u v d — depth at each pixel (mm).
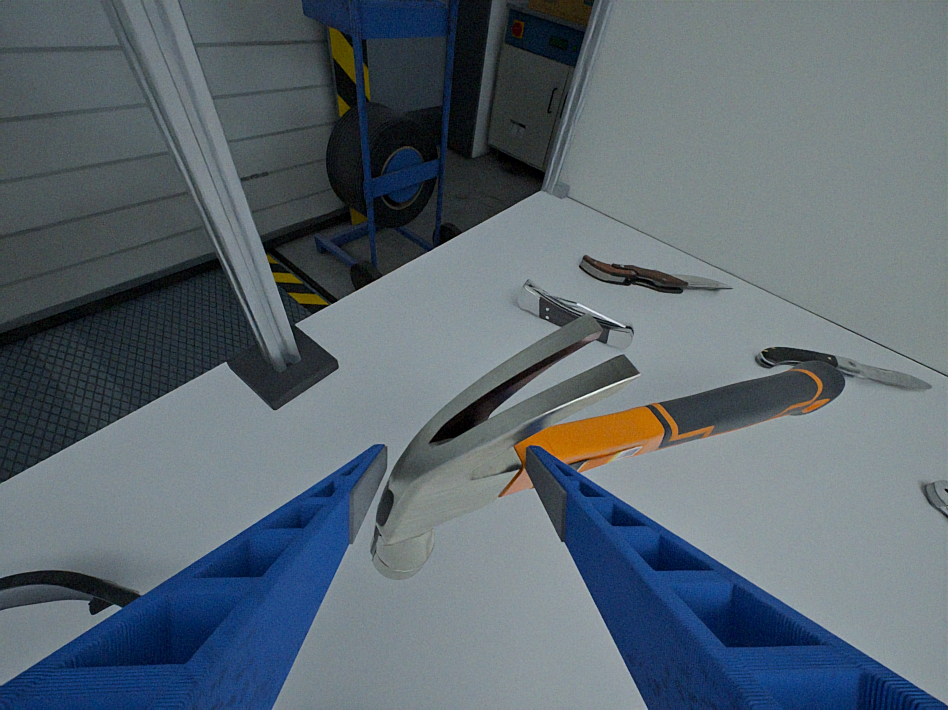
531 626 215
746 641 51
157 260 1268
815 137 393
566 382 100
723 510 281
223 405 275
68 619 188
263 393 273
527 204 556
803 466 318
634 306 431
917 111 345
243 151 1279
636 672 55
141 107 1028
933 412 389
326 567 71
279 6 1133
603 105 495
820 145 394
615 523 81
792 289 478
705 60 412
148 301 1288
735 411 207
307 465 256
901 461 339
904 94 344
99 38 907
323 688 186
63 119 936
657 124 470
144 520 221
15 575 167
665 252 524
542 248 482
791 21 361
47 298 1107
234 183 187
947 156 349
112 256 1168
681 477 294
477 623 212
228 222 195
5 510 214
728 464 308
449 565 229
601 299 430
